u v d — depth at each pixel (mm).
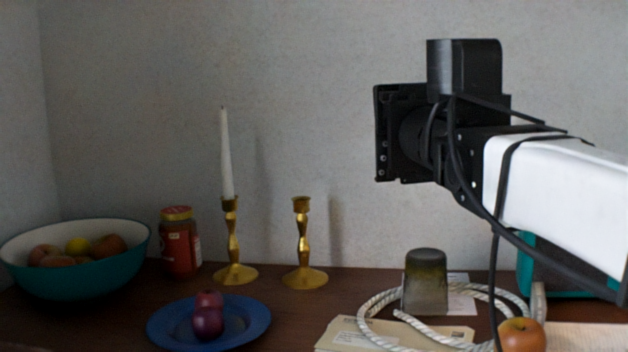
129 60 1127
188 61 1104
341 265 1138
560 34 961
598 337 773
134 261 943
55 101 1182
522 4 962
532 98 996
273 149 1111
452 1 985
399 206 1088
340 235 1124
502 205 346
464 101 421
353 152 1082
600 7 935
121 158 1180
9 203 1073
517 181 332
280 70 1073
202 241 1186
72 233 1095
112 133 1171
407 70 1028
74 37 1140
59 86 1172
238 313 907
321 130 1084
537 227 317
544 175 307
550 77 981
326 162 1096
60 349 798
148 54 1117
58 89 1175
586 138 991
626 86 956
